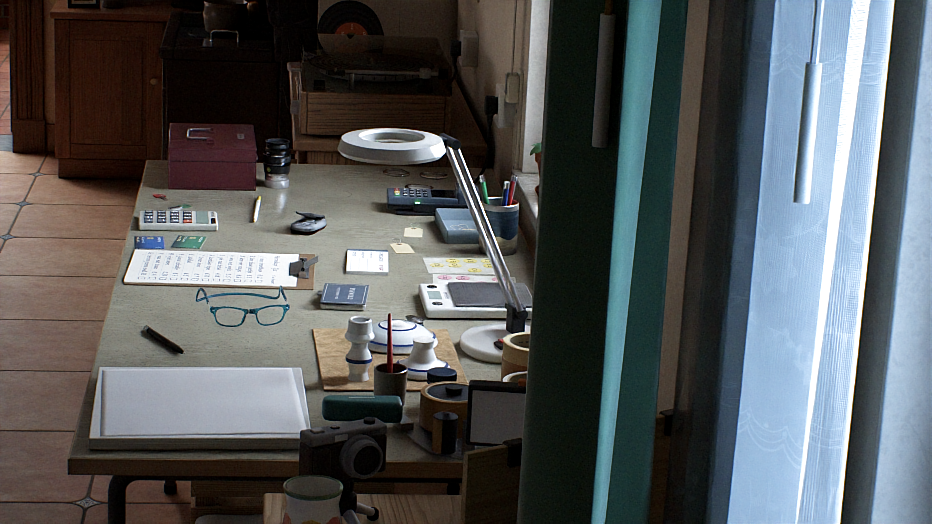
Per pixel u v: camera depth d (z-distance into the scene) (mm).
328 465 2464
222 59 5909
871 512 1743
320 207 4063
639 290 1733
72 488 4538
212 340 3196
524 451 1788
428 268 3657
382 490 3992
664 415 2114
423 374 3038
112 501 2764
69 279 6136
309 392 2978
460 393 2847
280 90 5732
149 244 3728
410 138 3077
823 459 1648
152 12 7265
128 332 3216
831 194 1563
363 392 2989
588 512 1729
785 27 1601
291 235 3841
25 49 7665
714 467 1782
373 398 2833
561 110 1708
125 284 3469
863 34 1503
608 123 1672
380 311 3390
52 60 7703
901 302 1692
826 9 1544
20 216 6835
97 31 7225
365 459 2477
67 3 7379
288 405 2864
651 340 1742
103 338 3180
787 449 1613
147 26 7237
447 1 5538
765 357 1631
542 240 1743
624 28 1651
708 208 1754
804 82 1555
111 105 7303
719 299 1870
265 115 5973
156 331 3198
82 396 5130
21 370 5305
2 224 6723
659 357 1748
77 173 7385
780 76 1591
